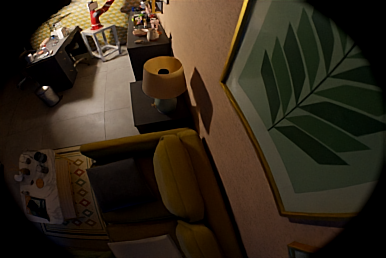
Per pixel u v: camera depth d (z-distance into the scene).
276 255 0.344
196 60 0.729
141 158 1.165
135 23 1.441
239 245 0.649
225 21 0.365
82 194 1.318
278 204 0.321
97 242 1.071
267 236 0.416
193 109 1.065
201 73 0.719
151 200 0.917
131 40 1.215
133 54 1.222
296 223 0.280
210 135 0.846
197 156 0.873
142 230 0.885
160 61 0.823
